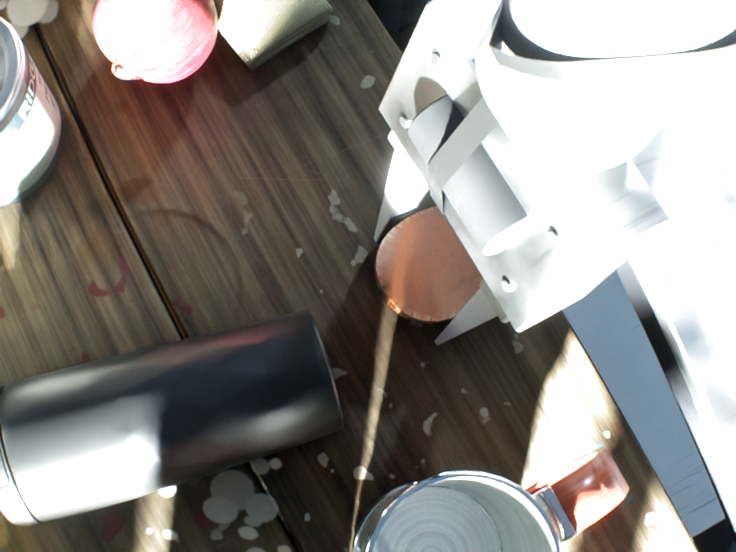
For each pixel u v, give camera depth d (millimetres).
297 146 557
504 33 310
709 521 987
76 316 522
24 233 532
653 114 298
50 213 537
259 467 508
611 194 352
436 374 527
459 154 371
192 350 458
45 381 449
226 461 459
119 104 557
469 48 363
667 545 510
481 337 534
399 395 523
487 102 332
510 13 303
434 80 389
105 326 522
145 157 549
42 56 563
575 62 280
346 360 526
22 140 483
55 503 436
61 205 538
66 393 440
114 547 491
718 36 257
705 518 988
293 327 467
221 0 553
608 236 344
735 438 507
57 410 434
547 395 528
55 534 490
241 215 544
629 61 272
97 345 519
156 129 554
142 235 537
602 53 275
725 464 511
